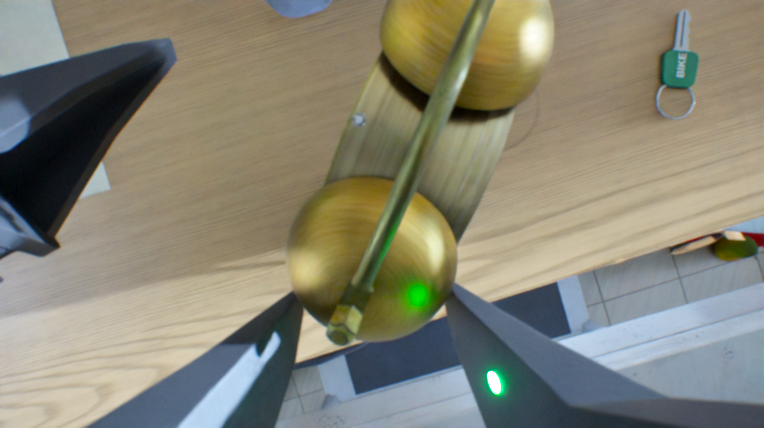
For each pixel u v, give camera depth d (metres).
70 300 0.209
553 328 0.838
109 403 0.210
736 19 0.208
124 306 0.209
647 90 0.208
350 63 0.208
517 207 0.209
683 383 0.192
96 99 0.108
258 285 0.209
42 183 0.109
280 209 0.209
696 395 0.192
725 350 0.192
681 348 0.193
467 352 0.085
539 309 0.838
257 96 0.209
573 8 0.208
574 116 0.208
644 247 0.209
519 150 0.208
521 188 0.209
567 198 0.209
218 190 0.209
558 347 0.063
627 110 0.208
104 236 0.209
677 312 0.234
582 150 0.208
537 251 0.209
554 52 0.208
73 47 0.209
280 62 0.209
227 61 0.209
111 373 0.209
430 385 0.232
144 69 0.115
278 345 0.080
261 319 0.080
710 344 0.192
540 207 0.209
